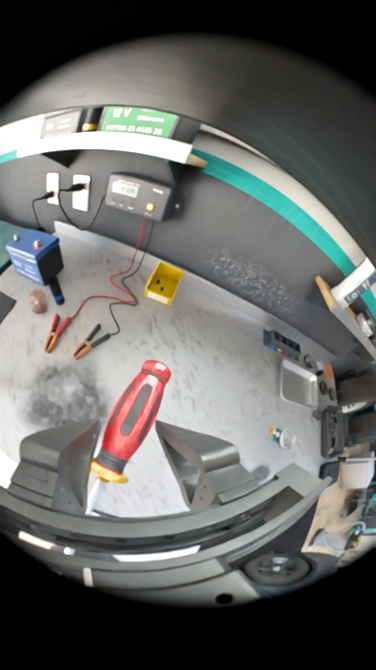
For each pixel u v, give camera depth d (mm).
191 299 465
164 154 138
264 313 503
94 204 335
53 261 288
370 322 307
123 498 147
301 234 300
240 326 484
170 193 268
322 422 389
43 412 174
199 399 316
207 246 394
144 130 117
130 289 400
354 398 490
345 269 315
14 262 229
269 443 304
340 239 266
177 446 74
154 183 254
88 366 262
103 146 121
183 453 67
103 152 214
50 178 241
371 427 686
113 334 310
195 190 288
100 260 412
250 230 334
